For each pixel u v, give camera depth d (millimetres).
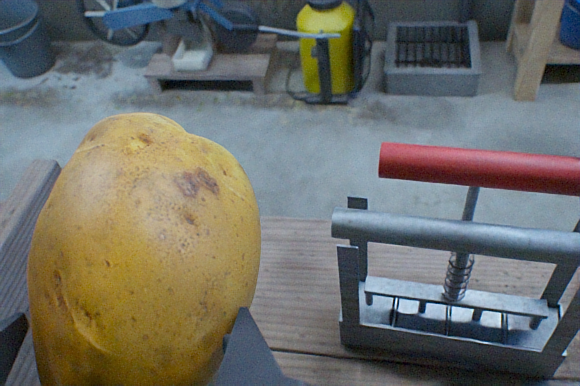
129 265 150
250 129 2036
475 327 465
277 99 2135
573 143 1824
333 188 1799
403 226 384
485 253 377
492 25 2193
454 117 1967
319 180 1829
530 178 313
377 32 2296
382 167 333
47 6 2443
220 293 164
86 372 147
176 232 158
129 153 169
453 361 492
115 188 160
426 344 477
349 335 497
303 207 1758
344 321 476
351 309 455
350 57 1989
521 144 1843
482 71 2124
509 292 536
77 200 159
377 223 388
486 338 457
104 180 162
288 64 2283
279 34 2376
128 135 176
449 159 323
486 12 2152
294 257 589
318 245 596
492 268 556
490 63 2152
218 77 2119
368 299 479
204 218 166
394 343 490
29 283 166
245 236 178
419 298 451
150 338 149
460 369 496
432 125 1951
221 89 2216
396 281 463
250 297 182
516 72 2100
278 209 1763
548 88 2020
